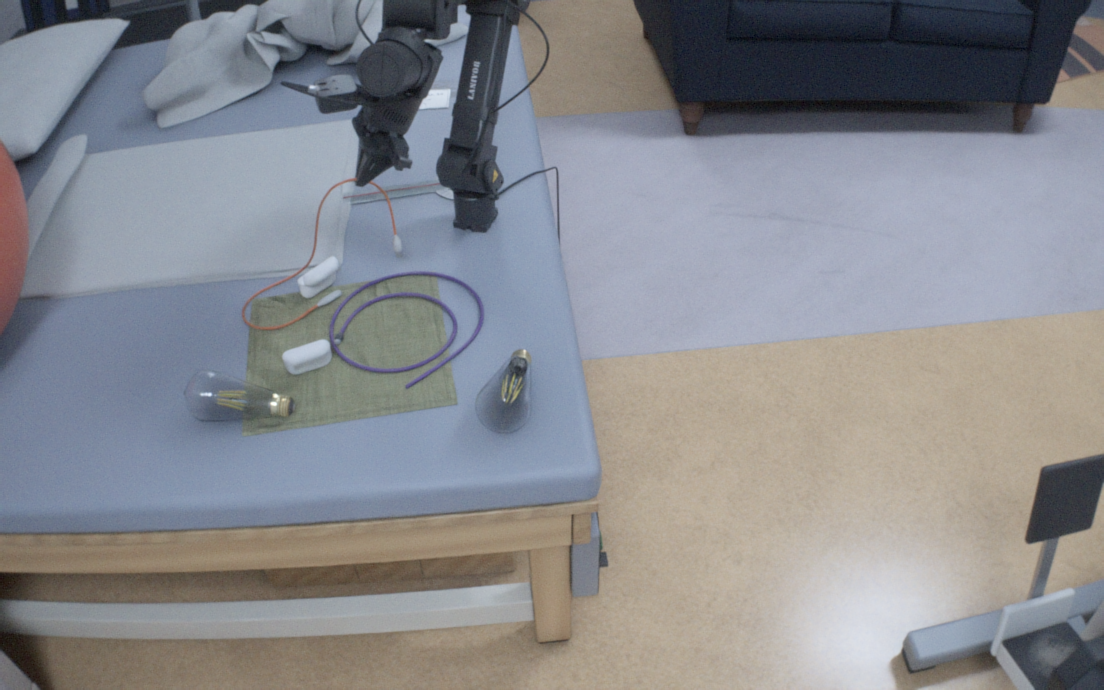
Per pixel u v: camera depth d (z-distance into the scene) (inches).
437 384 41.53
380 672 51.26
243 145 59.30
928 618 52.95
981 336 73.44
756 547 57.98
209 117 63.33
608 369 71.18
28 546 38.08
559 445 38.66
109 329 44.90
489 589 50.24
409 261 48.83
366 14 67.14
